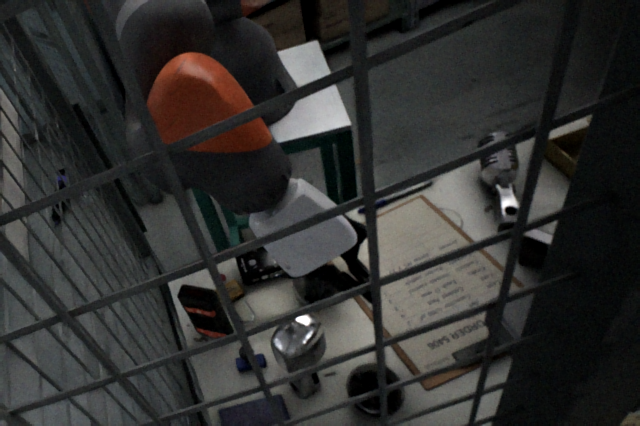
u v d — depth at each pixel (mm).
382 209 1041
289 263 690
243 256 1066
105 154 1071
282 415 862
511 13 2427
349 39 2608
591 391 250
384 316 905
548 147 954
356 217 1052
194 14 700
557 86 136
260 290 1033
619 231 185
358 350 229
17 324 2406
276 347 770
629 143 166
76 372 2125
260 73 1308
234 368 955
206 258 160
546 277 239
